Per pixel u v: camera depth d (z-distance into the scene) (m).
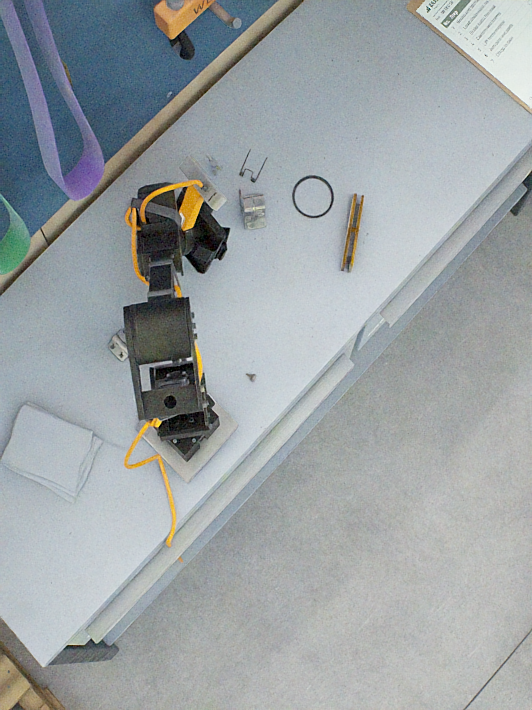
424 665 2.654
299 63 2.038
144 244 1.683
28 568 1.811
